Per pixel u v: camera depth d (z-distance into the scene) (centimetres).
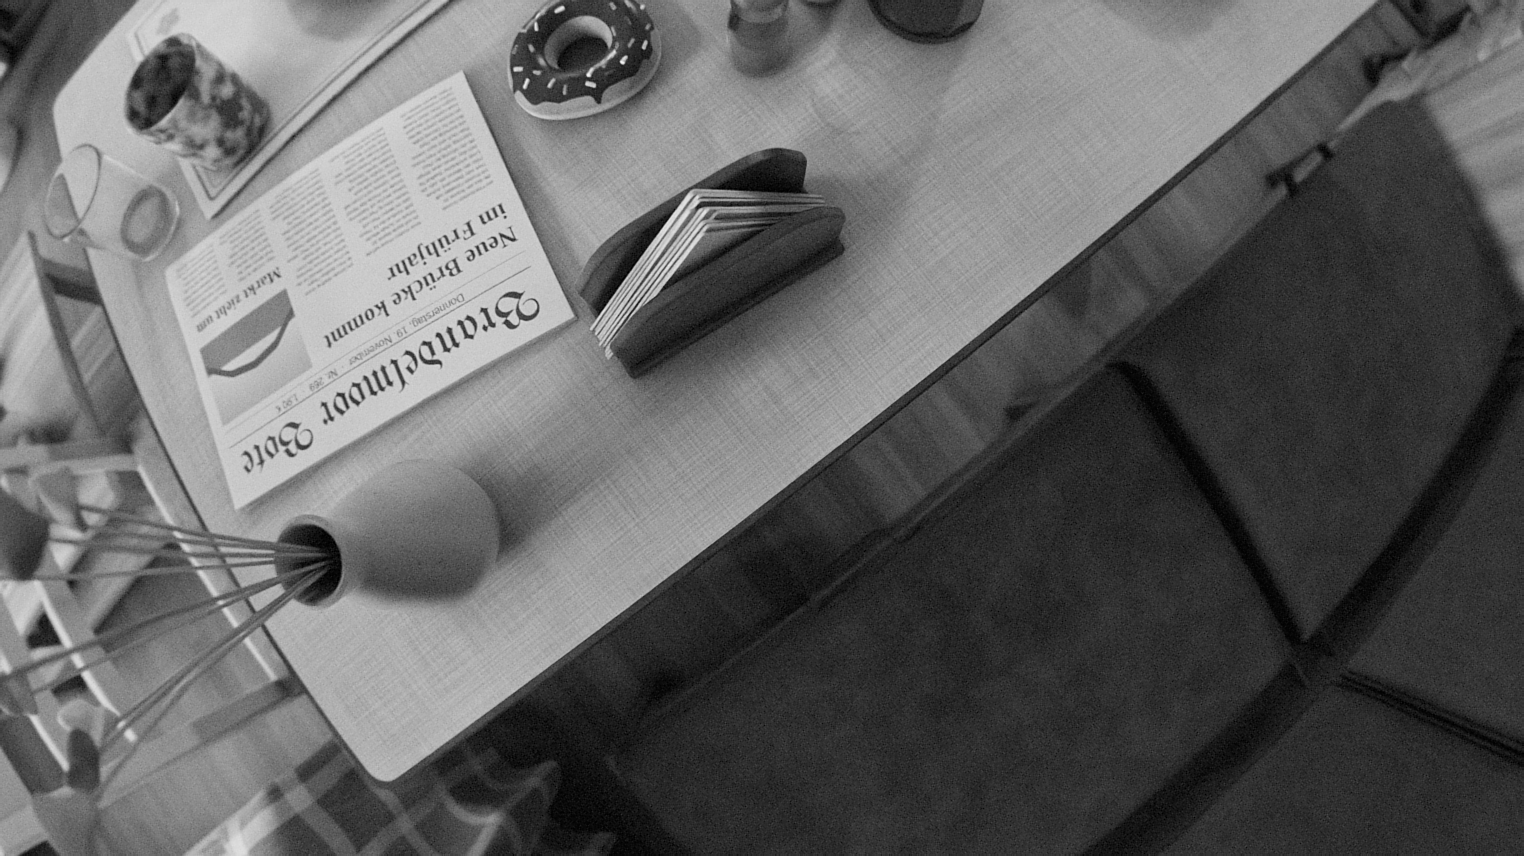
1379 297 76.2
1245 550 79.1
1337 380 75.9
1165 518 74.8
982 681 75.1
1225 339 75.8
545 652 44.3
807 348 44.9
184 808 116.2
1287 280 76.4
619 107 45.5
